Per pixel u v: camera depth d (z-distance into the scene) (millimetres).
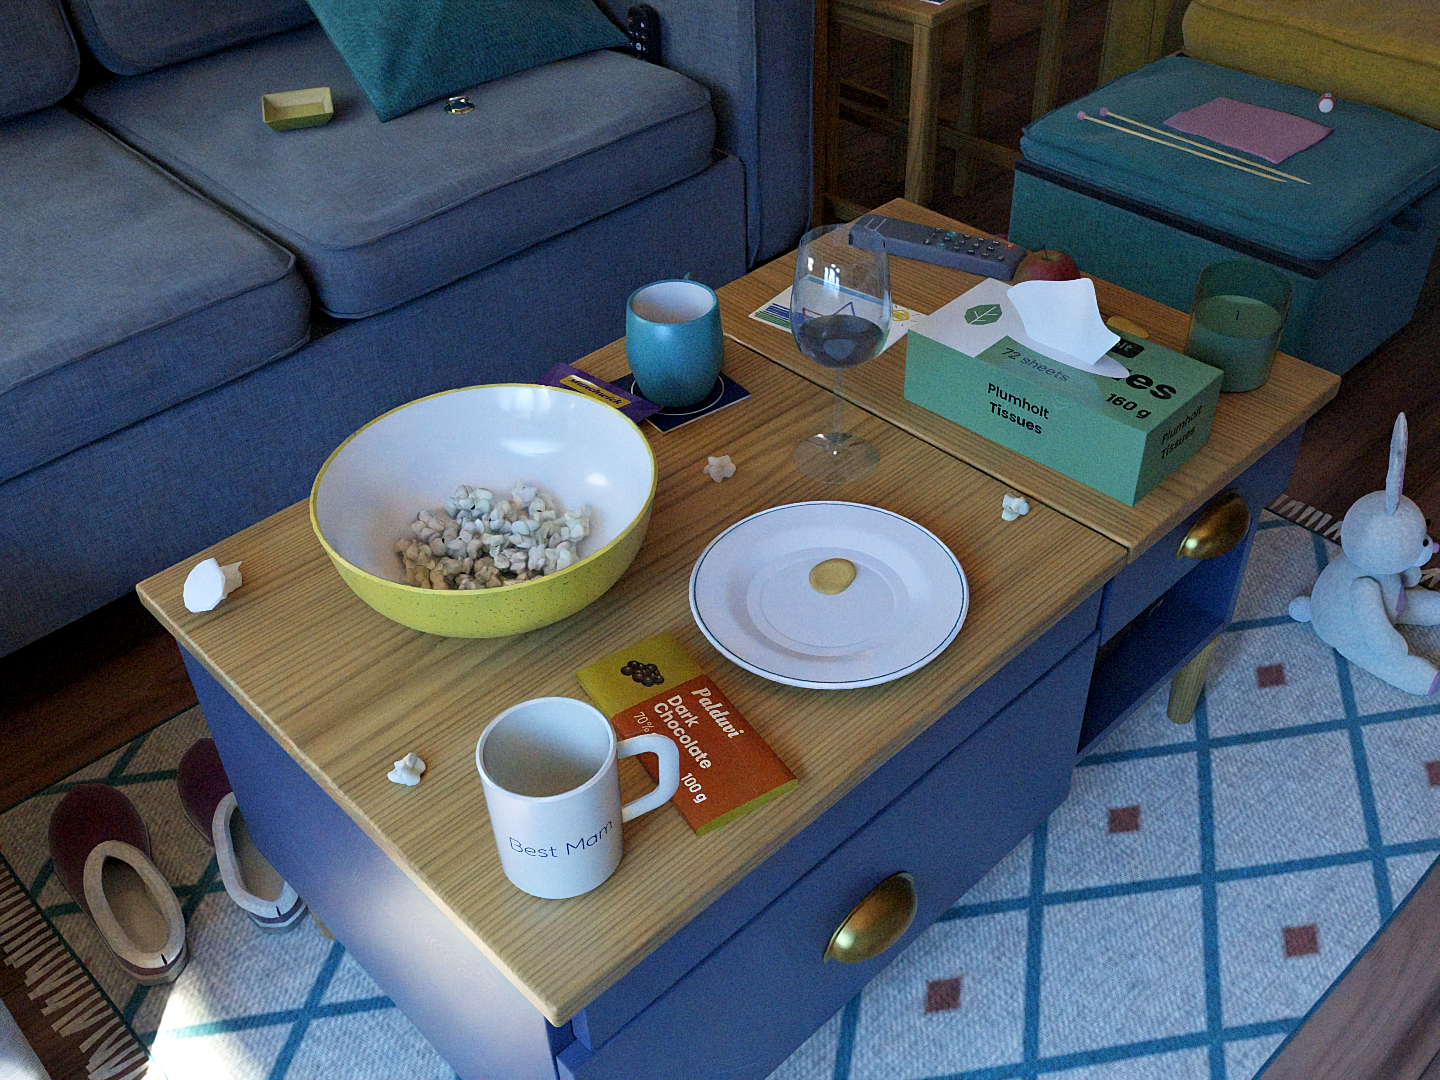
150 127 1833
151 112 1861
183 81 1905
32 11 1761
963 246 1431
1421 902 1370
